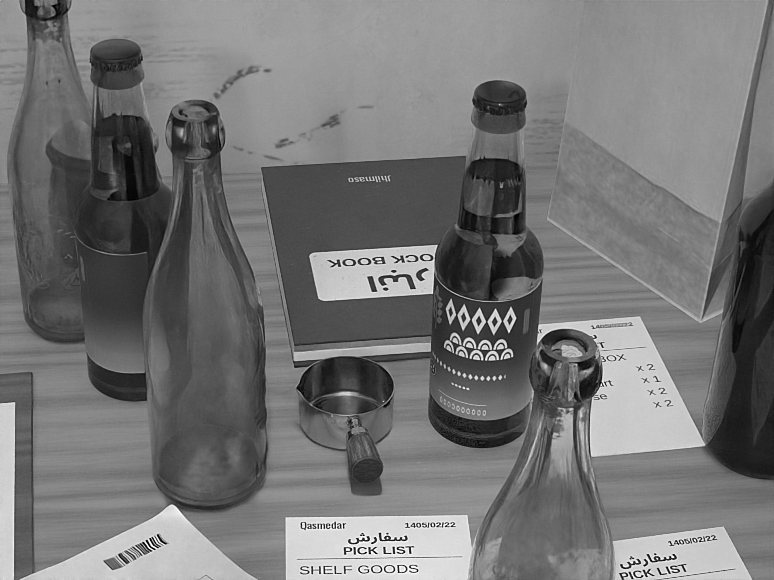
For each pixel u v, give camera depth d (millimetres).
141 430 960
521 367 928
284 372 1009
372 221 1117
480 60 1191
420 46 1179
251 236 1132
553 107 1221
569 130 1116
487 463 945
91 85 1165
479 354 913
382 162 1182
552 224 1156
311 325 1017
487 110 844
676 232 1057
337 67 1181
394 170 1173
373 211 1127
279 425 968
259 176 1198
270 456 945
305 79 1183
